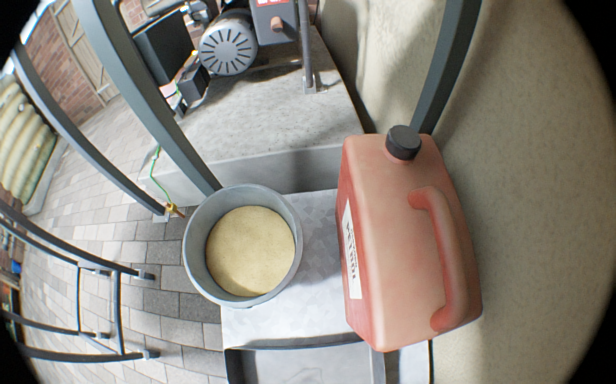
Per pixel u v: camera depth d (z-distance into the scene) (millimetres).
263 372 351
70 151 1290
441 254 160
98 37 102
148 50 396
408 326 167
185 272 653
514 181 177
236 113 648
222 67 584
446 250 155
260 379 341
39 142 887
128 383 388
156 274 650
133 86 187
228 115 648
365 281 212
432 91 256
